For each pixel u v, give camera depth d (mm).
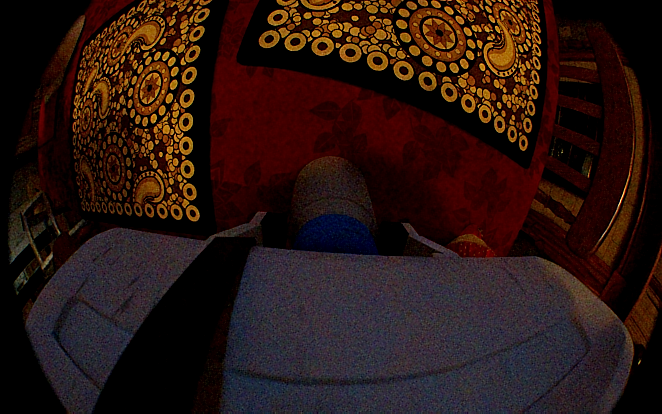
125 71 98
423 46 125
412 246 92
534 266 58
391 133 163
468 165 176
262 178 174
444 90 143
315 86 144
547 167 263
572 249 199
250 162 167
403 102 152
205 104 137
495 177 182
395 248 97
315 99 149
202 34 105
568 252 447
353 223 87
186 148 152
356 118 157
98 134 121
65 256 142
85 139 116
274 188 179
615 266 220
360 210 102
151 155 149
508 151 165
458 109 150
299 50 126
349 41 125
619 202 107
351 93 148
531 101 139
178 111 136
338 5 108
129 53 88
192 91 130
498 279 51
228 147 160
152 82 116
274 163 169
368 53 130
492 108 147
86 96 88
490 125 155
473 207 196
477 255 160
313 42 124
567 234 214
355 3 107
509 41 110
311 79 141
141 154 146
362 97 150
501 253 227
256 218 93
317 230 80
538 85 128
